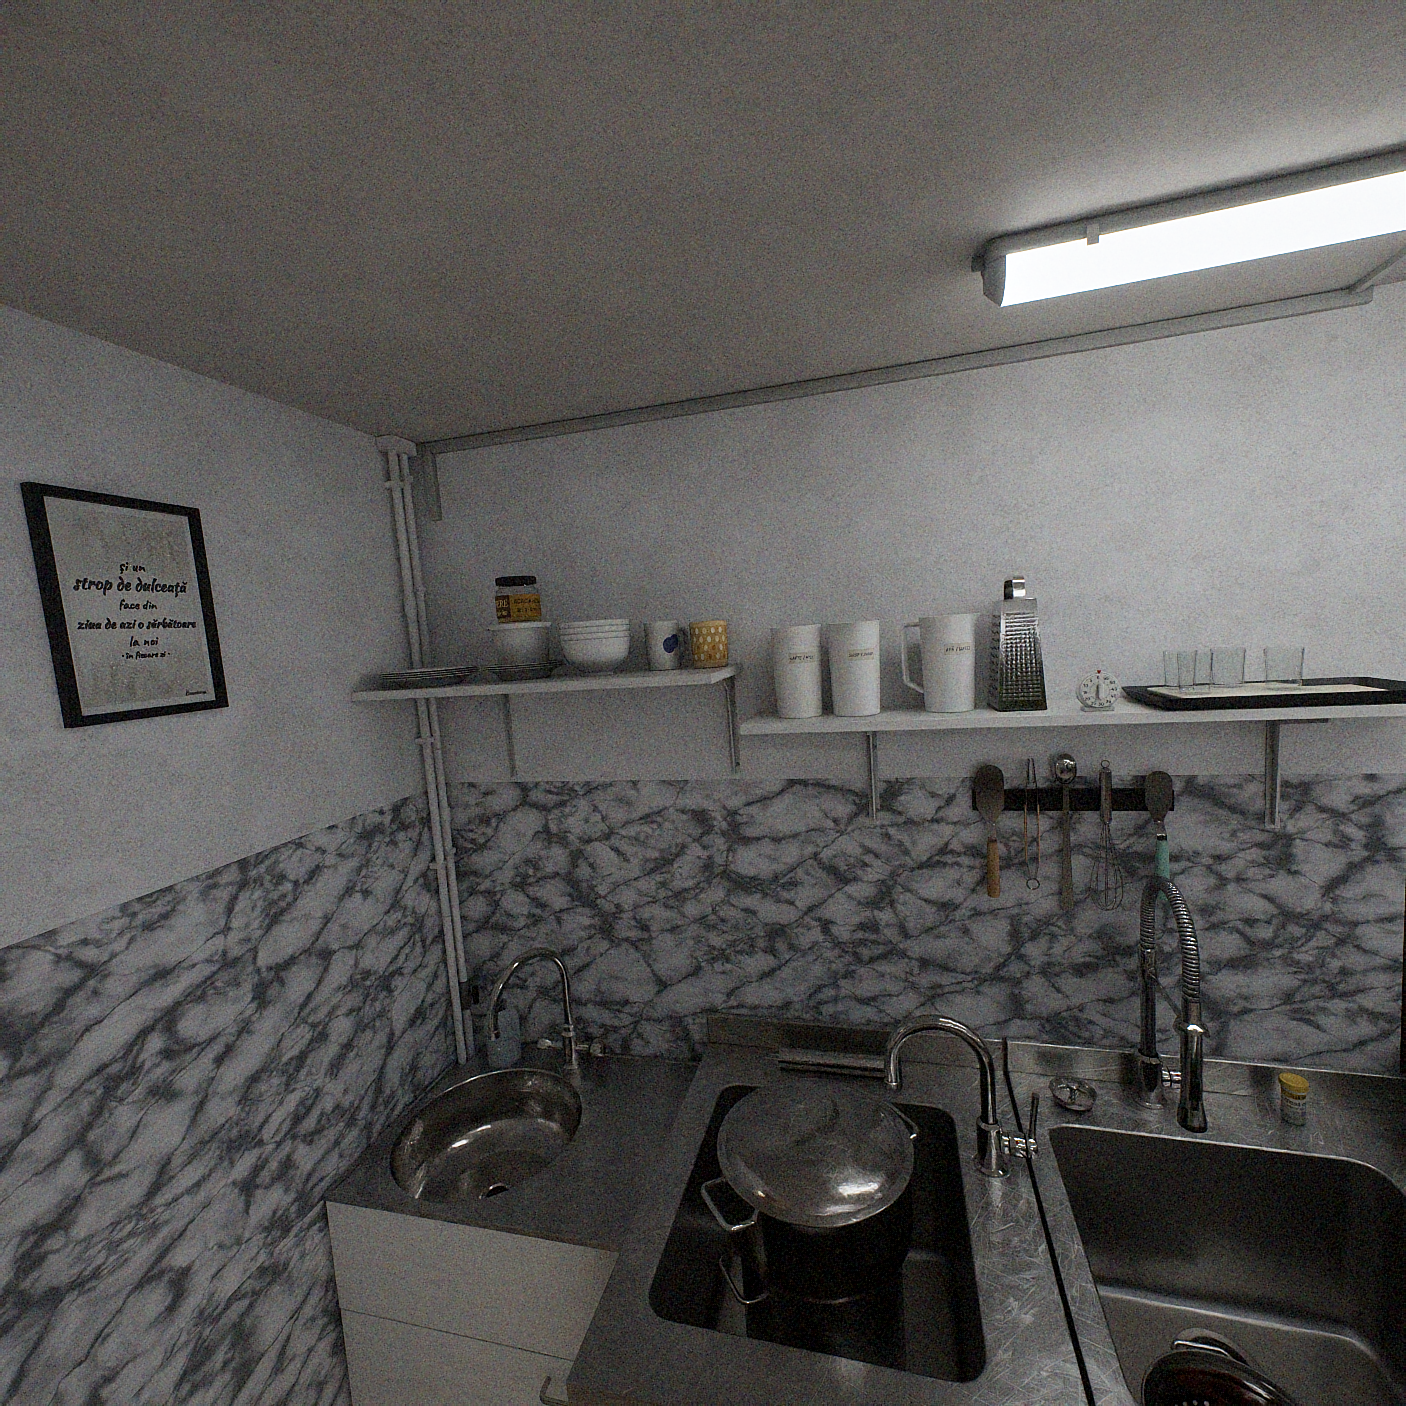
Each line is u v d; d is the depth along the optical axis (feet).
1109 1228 4.122
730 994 5.176
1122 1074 4.444
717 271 3.023
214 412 3.810
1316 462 3.864
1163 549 4.101
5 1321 2.818
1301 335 3.812
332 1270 4.356
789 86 2.024
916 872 4.706
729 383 4.407
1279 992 4.233
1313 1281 3.870
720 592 4.820
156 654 3.436
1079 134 2.327
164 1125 3.414
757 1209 3.299
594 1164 4.347
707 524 4.784
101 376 3.276
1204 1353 3.412
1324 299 3.727
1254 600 4.017
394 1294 4.233
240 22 1.715
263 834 3.991
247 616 3.947
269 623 4.083
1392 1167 3.703
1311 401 3.836
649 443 4.818
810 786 4.821
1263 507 3.951
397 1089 4.949
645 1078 5.140
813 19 1.810
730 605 4.813
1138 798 4.251
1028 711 3.955
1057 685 4.339
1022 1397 2.742
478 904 5.658
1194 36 1.966
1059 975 4.549
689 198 2.504
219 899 3.718
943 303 3.497
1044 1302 3.100
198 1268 3.556
